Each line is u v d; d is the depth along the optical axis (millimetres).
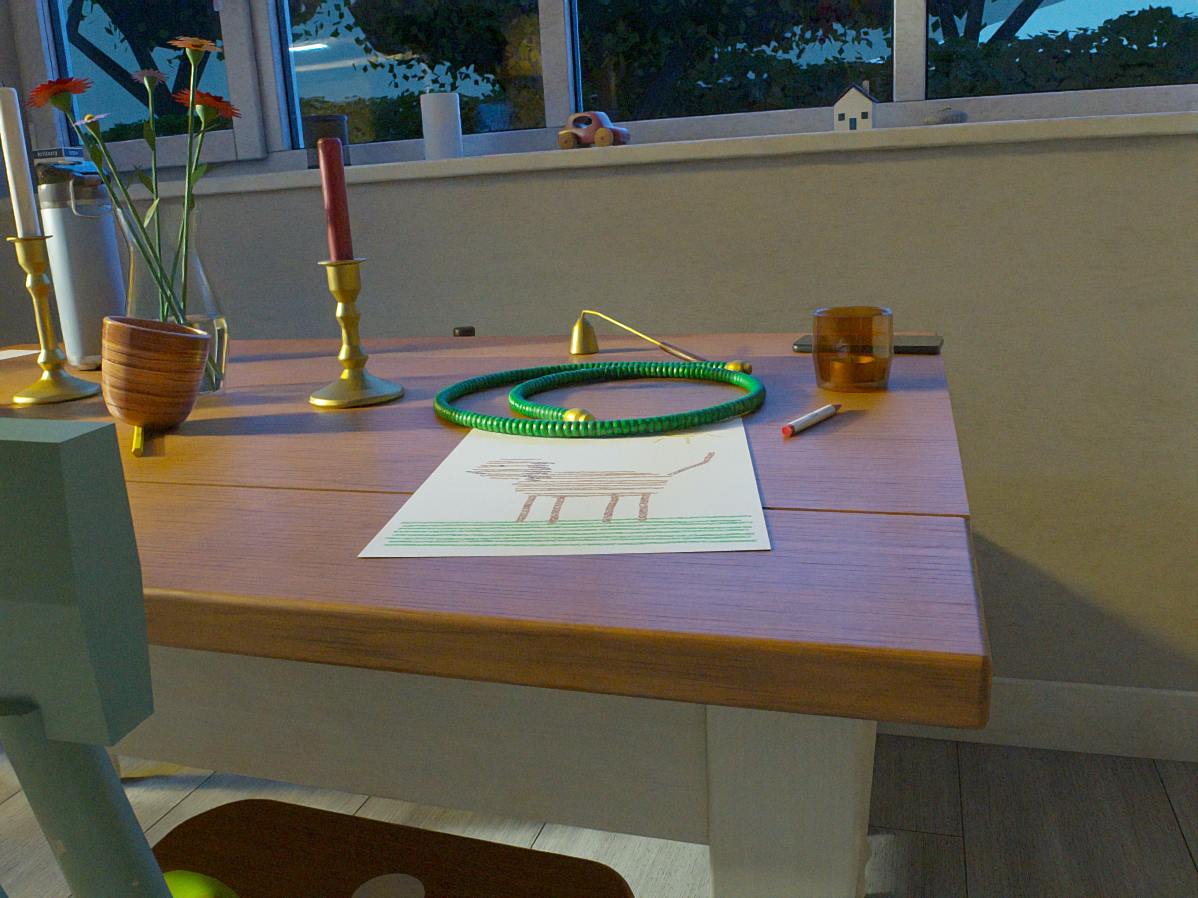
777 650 385
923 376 884
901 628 390
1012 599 1572
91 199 1170
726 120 1692
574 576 464
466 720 500
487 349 1193
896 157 1456
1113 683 1557
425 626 432
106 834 241
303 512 587
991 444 1521
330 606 447
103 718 217
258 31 1910
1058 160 1392
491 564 486
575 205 1622
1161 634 1516
